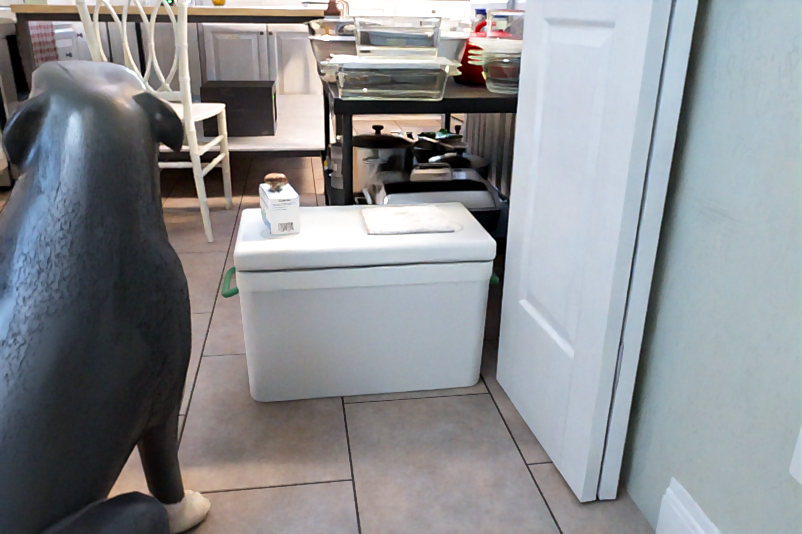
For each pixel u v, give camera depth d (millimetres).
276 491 1181
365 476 1222
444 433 1349
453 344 1460
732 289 878
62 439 764
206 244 2391
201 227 2572
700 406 960
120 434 846
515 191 1344
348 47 1953
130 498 810
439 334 1444
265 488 1188
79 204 804
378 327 1414
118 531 765
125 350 832
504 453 1291
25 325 776
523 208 1310
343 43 1947
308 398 1456
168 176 3324
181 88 2256
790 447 784
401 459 1269
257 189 3113
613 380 1069
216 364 1595
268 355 1398
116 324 819
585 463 1123
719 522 926
